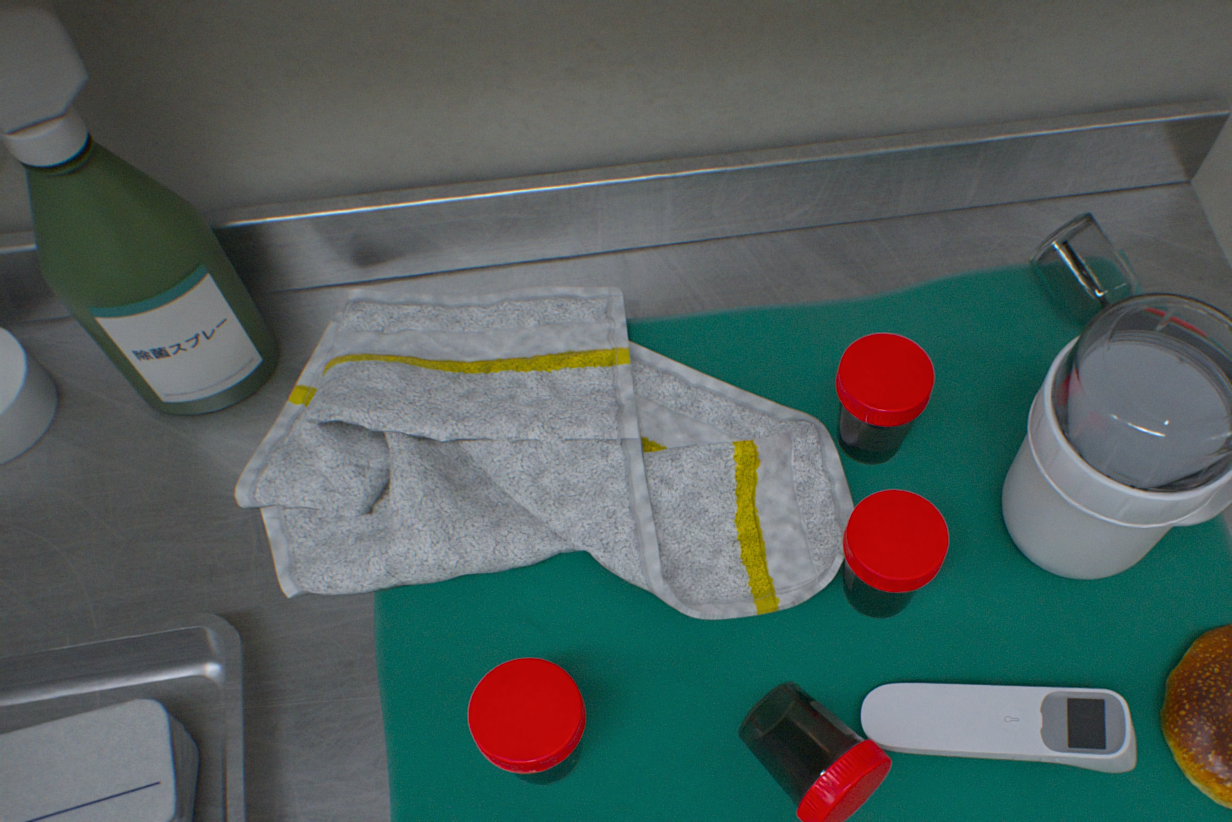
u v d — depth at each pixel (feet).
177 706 1.809
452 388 1.990
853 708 1.874
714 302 2.214
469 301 2.160
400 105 1.894
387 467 1.928
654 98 1.990
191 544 1.932
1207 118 2.244
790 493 2.022
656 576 1.857
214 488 1.980
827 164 2.144
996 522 2.039
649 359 2.126
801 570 1.959
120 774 1.652
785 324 2.195
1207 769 1.792
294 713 1.818
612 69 1.914
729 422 2.079
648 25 1.848
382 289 2.180
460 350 2.089
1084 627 1.961
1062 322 2.238
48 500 1.951
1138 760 1.865
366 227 2.051
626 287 2.217
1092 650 1.944
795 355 2.167
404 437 1.910
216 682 1.828
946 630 1.944
